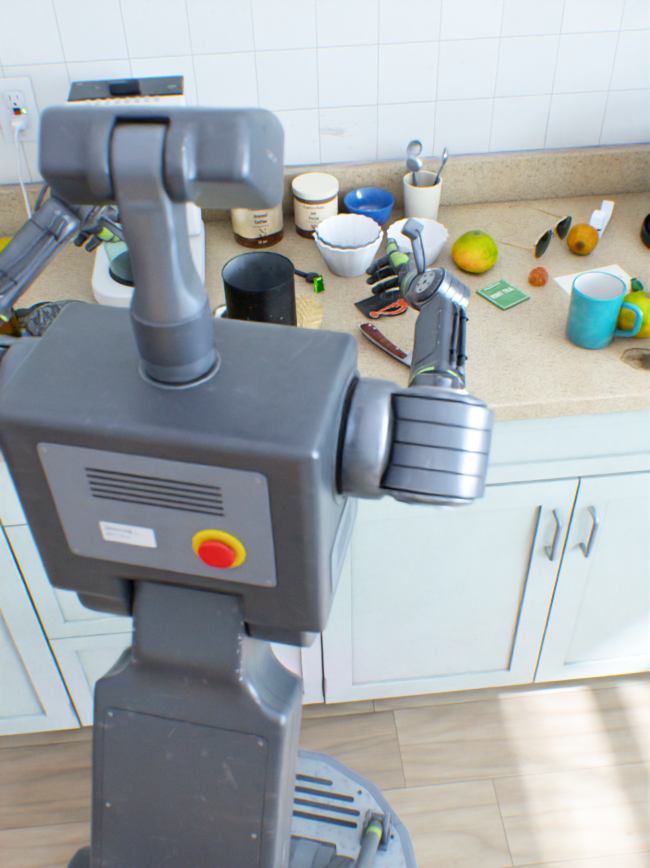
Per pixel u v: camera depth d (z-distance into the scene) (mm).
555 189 1803
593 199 1810
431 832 1810
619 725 1972
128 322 833
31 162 1687
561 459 1495
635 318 1410
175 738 946
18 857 1788
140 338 741
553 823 1819
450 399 773
